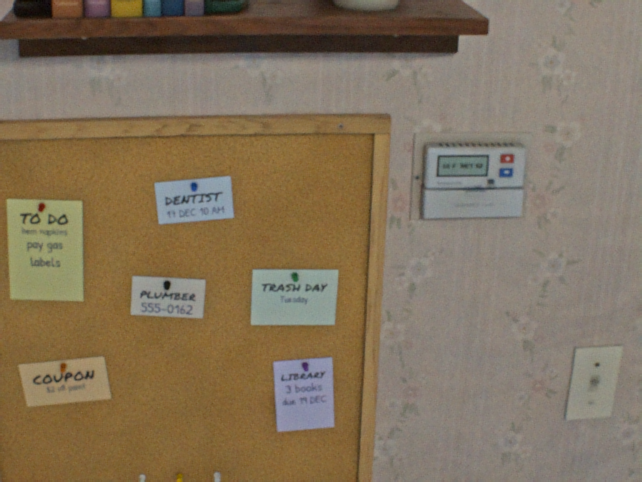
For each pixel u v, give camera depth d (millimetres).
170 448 1380
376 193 1269
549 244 1344
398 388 1399
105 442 1365
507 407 1432
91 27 1035
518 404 1432
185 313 1305
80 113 1209
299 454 1406
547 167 1302
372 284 1315
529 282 1361
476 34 1084
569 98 1271
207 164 1237
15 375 1313
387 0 1094
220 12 1070
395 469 1449
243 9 1084
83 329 1300
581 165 1307
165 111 1220
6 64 1176
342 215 1281
